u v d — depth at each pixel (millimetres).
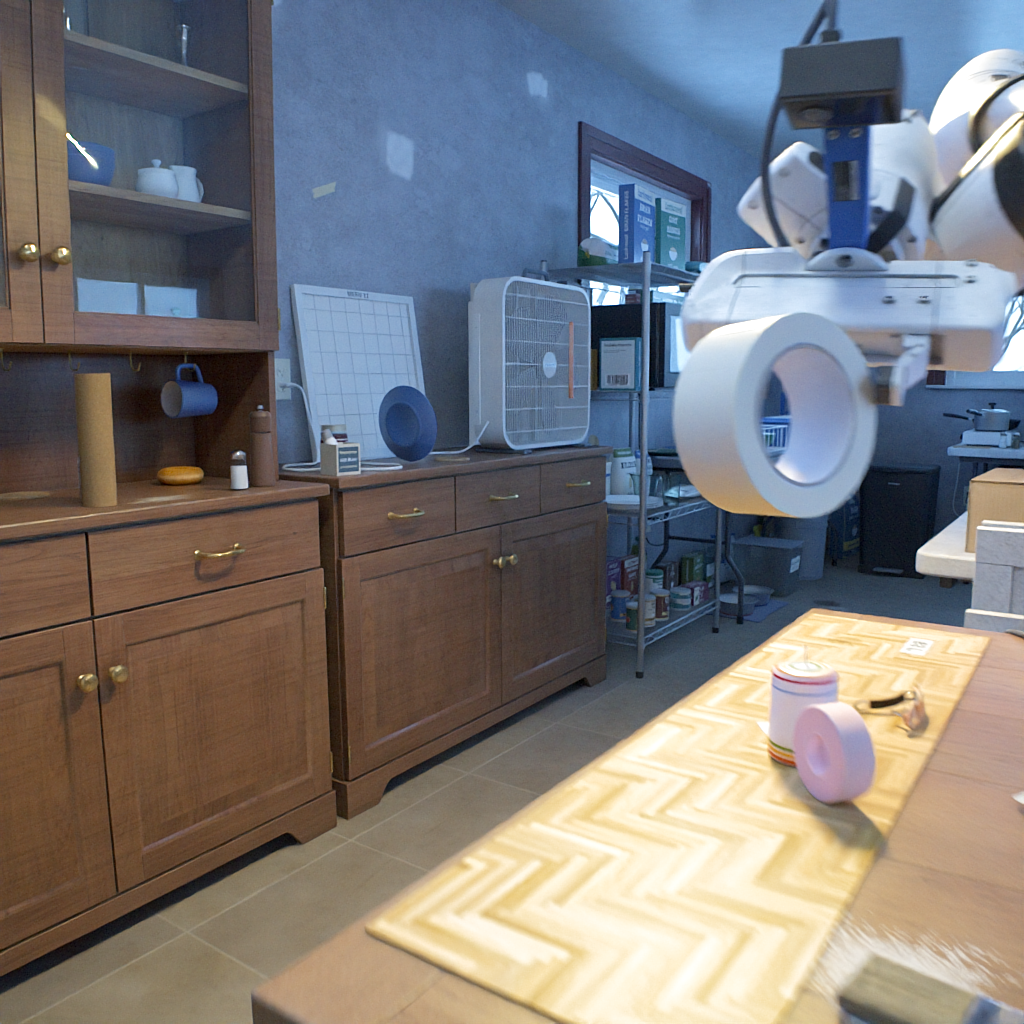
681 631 3881
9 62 1483
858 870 542
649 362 3261
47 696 1535
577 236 3666
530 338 2816
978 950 461
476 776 2440
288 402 2481
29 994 1516
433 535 2378
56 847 1563
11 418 1845
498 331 2689
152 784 1724
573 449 2962
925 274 558
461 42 2964
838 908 502
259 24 1907
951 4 3045
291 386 2422
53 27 1539
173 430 2174
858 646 1018
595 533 3120
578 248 3363
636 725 2806
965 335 518
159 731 1728
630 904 511
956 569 1674
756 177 5290
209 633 1815
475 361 2748
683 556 4453
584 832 596
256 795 1951
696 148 4561
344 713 2164
